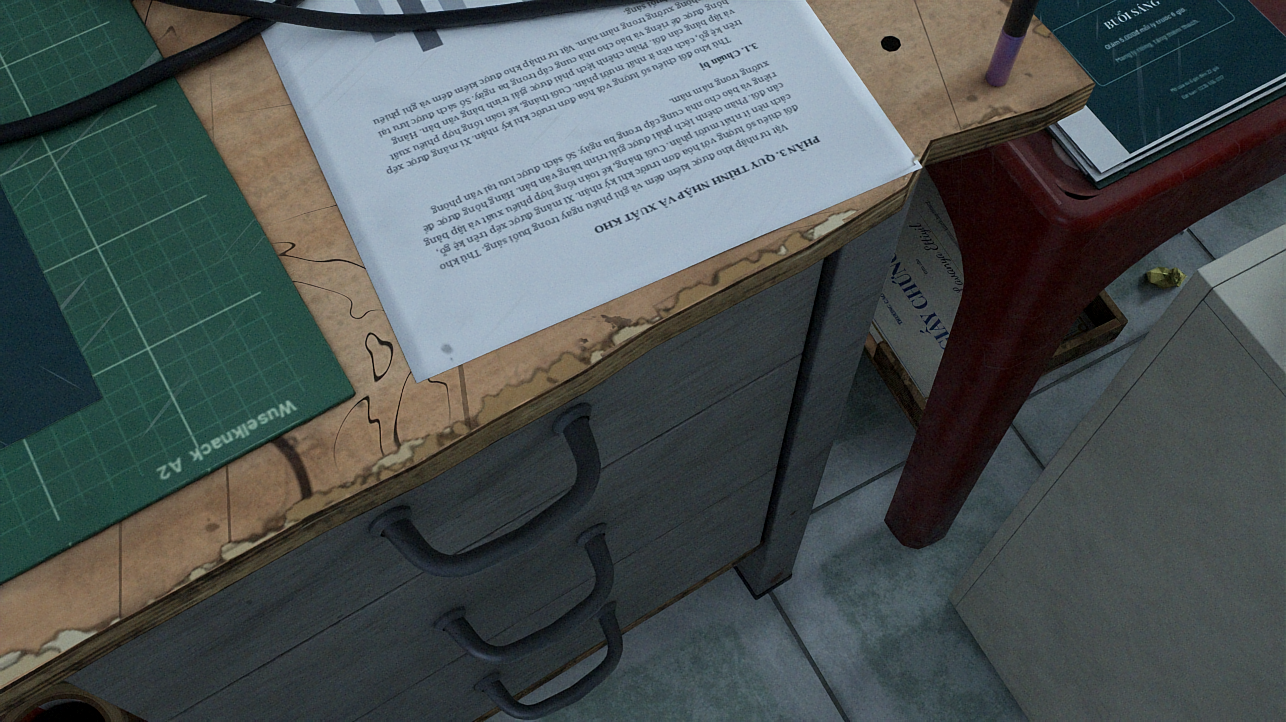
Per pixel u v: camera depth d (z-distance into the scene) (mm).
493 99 498
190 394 439
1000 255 839
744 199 476
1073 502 836
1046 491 866
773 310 623
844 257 611
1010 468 1228
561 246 468
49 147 486
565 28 514
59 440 432
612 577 731
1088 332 1242
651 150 487
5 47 508
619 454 666
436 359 448
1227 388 631
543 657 918
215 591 426
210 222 471
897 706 1128
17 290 458
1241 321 599
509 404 439
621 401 608
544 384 443
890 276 1313
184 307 455
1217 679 769
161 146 486
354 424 437
